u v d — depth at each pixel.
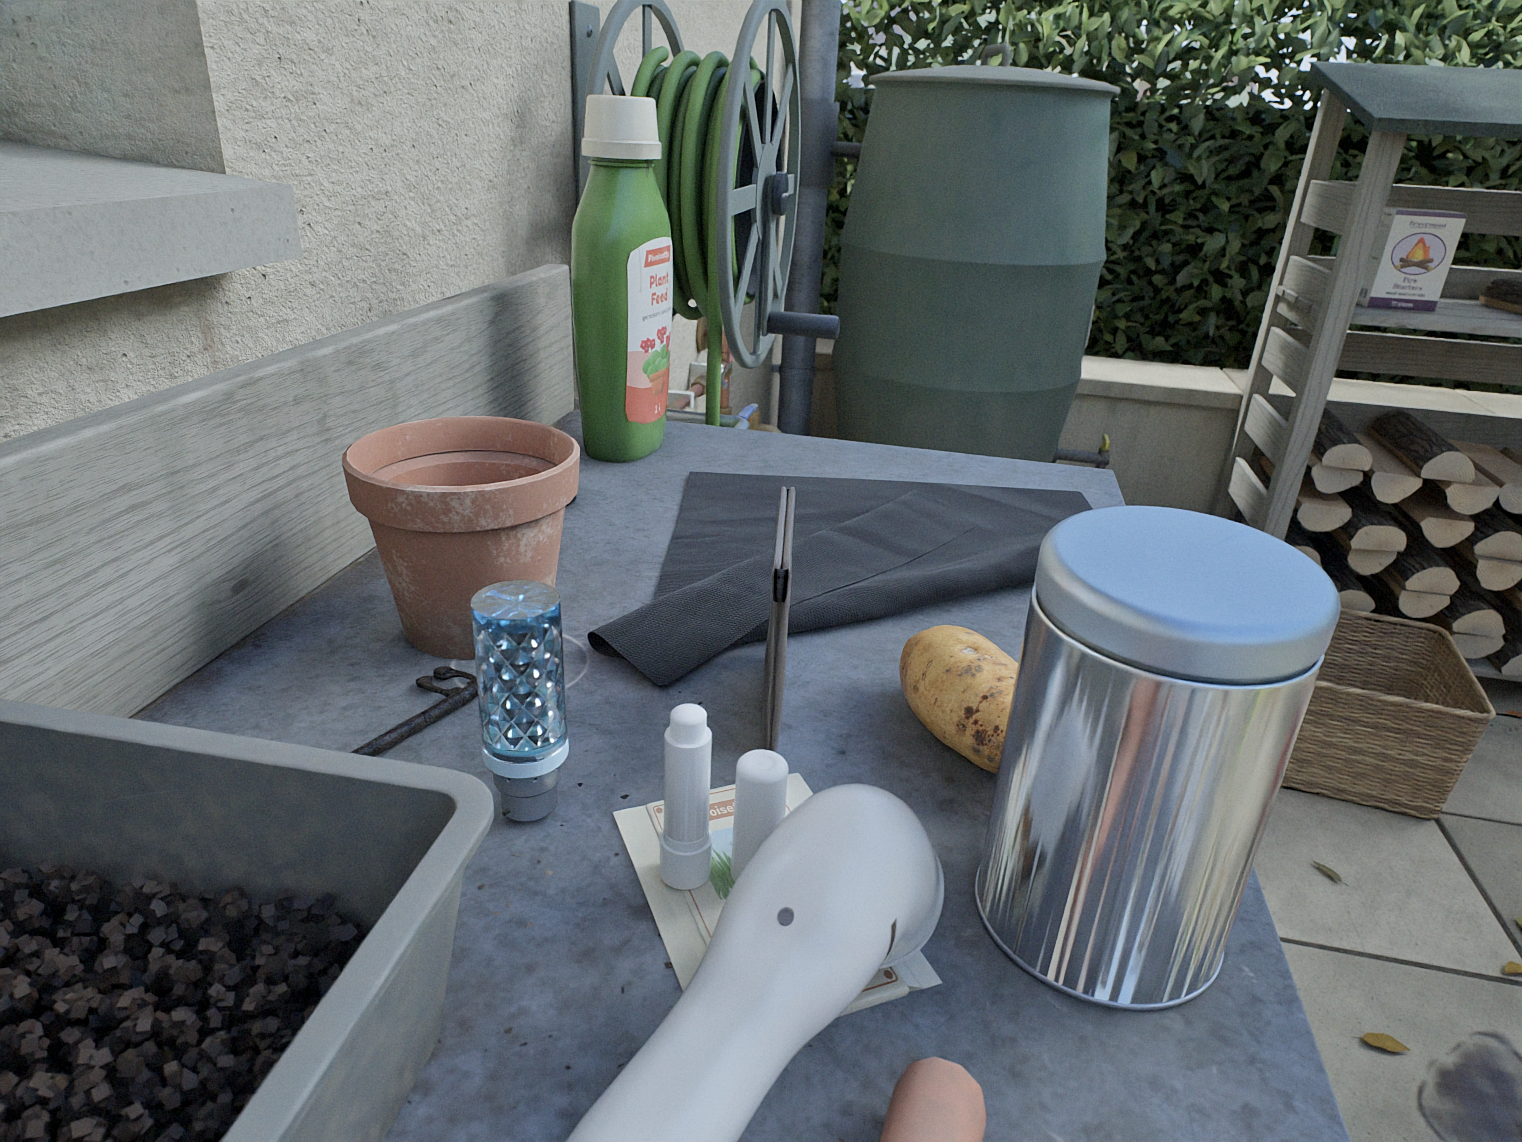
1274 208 2.644
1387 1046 1.301
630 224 0.696
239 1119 0.183
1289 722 0.276
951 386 1.893
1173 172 2.526
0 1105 0.231
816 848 0.274
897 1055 0.298
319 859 0.287
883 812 0.283
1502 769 1.906
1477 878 1.621
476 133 0.826
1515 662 2.056
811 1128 0.275
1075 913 0.307
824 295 2.993
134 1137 0.229
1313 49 2.288
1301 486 2.117
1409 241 1.879
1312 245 2.543
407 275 0.753
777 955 0.261
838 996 0.263
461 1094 0.280
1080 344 1.971
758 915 0.268
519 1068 0.288
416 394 0.630
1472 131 1.634
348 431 0.564
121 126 0.560
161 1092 0.239
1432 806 1.731
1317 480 2.009
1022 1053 0.301
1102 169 1.844
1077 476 0.799
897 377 1.931
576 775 0.414
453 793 0.271
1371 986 1.401
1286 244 2.139
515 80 0.881
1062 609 0.284
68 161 0.527
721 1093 0.246
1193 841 0.286
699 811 0.340
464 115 0.803
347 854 0.285
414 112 0.733
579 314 0.721
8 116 0.573
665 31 1.062
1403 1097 1.241
